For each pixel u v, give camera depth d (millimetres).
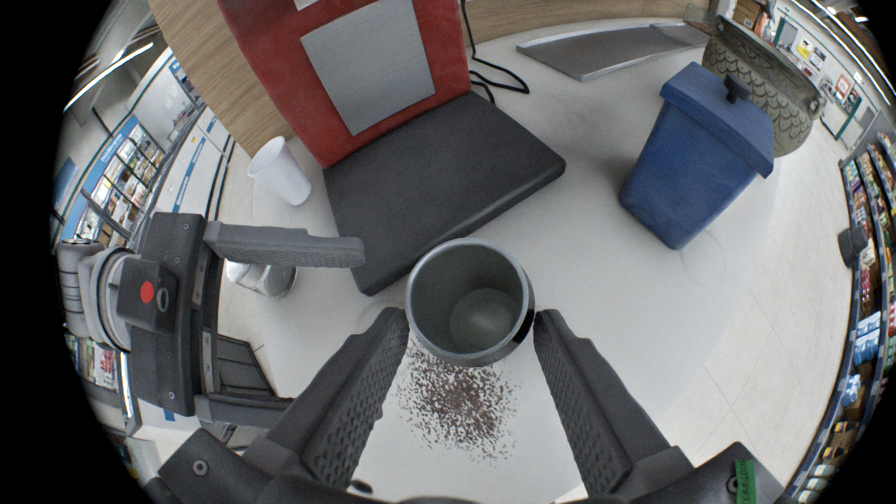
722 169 128
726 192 134
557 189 276
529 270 234
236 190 1802
